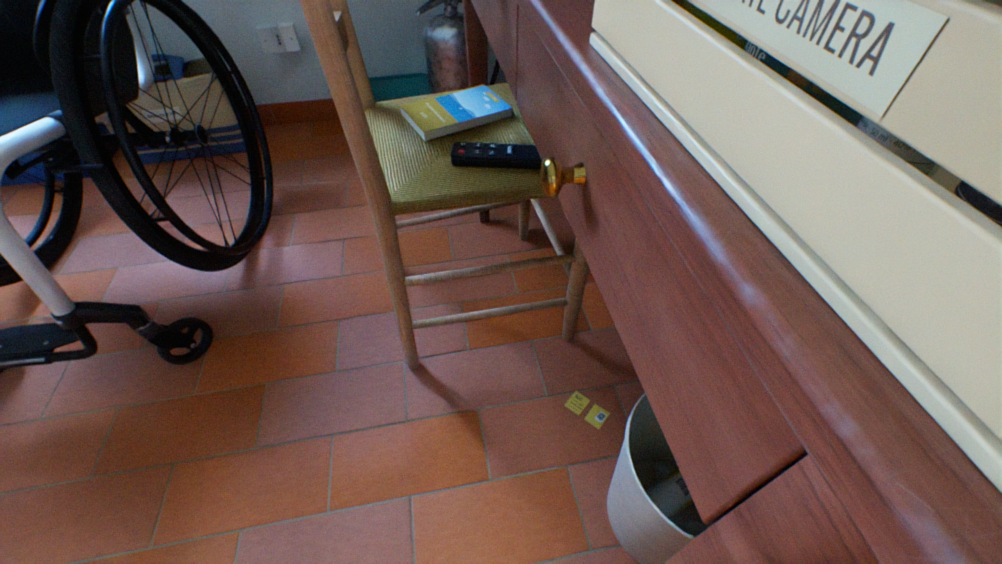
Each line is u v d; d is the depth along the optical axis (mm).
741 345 161
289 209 1373
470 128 821
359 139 575
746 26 162
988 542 103
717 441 213
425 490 830
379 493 827
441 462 864
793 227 157
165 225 1325
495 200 695
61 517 801
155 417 926
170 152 1517
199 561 756
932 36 106
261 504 815
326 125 1705
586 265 848
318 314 1104
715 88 184
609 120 245
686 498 768
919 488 111
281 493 827
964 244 108
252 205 1291
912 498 110
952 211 109
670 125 220
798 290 153
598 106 258
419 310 1111
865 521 120
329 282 1174
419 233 1299
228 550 766
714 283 171
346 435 900
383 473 851
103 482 841
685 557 266
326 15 470
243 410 936
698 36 188
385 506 812
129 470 857
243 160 1550
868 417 123
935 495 109
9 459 870
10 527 791
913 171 120
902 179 119
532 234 1295
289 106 1667
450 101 842
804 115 145
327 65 505
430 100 845
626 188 272
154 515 803
